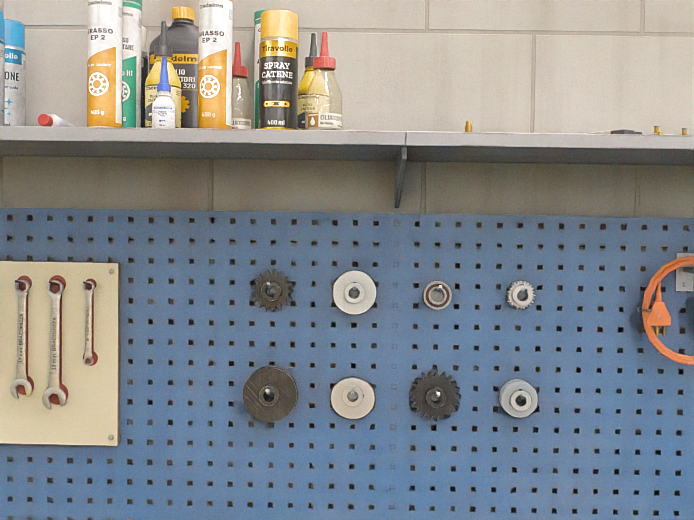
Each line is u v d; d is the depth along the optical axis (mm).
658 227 1416
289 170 1448
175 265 1434
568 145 1170
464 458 1438
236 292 1434
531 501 1438
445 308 1428
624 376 1427
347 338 1433
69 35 1446
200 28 1231
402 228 1424
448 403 1421
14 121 1338
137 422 1446
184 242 1432
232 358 1438
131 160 1453
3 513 1457
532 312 1426
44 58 1449
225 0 1226
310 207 1450
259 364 1438
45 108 1452
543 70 1433
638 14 1427
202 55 1227
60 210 1434
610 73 1431
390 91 1440
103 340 1426
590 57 1431
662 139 1167
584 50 1431
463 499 1440
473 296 1427
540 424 1433
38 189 1458
